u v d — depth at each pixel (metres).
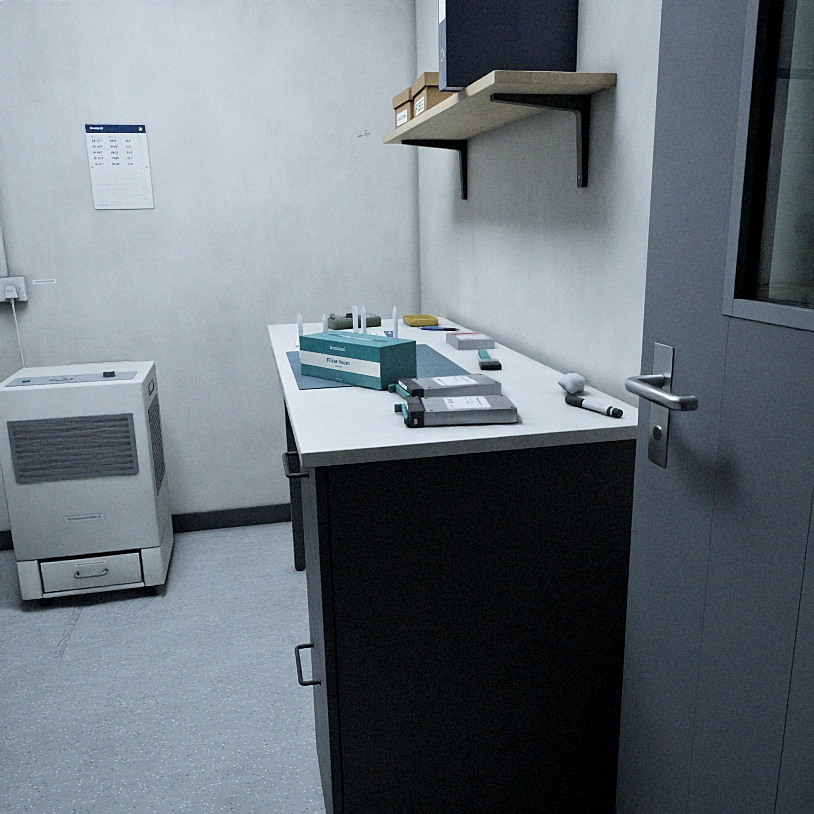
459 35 1.486
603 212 1.481
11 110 2.619
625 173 1.387
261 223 2.890
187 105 2.736
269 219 2.892
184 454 3.037
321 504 1.177
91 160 2.707
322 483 1.169
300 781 1.710
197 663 2.176
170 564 2.812
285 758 1.784
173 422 2.997
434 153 2.702
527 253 1.892
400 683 1.283
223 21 2.697
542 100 1.479
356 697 1.270
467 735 1.338
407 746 1.316
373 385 1.550
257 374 3.024
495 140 2.063
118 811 1.633
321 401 1.464
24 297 2.733
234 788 1.692
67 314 2.816
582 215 1.573
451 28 1.479
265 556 2.863
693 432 0.969
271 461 3.123
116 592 2.606
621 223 1.415
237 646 2.259
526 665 1.330
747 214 0.846
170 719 1.932
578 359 1.643
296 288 2.977
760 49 0.803
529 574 1.287
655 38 1.258
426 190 2.856
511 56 1.517
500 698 1.335
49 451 2.357
